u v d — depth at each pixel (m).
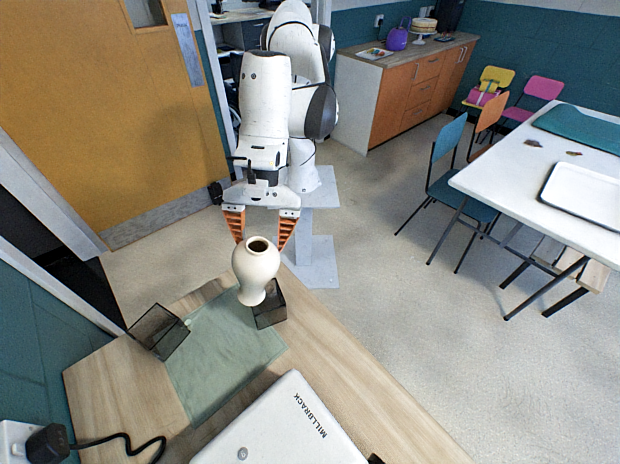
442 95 3.049
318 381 0.560
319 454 0.404
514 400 1.273
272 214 2.132
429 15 2.897
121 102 1.400
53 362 0.567
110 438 0.486
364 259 1.836
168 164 1.752
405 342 1.454
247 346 0.607
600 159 1.391
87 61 1.229
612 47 2.207
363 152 2.707
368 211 2.169
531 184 1.236
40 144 1.282
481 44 2.847
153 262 1.797
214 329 0.632
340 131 2.813
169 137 1.660
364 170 2.566
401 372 1.351
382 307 1.593
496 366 1.376
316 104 0.479
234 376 0.564
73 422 0.507
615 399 1.281
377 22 2.462
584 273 1.303
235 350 0.600
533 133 1.579
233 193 0.487
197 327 0.635
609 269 1.321
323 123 0.494
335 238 1.965
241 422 0.430
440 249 1.905
